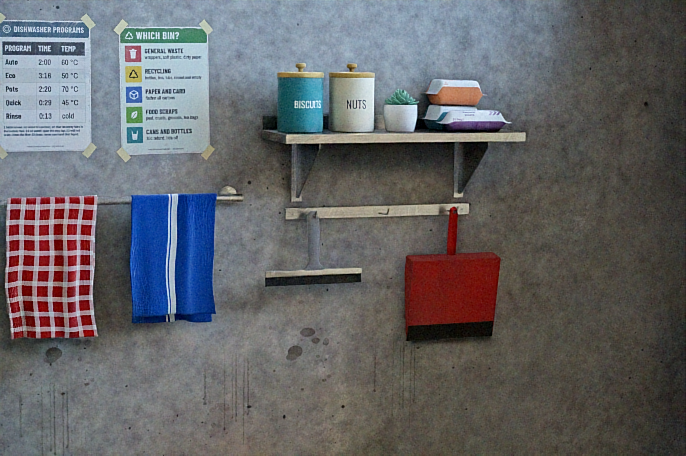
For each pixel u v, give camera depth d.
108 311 3.461
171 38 3.431
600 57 3.822
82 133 3.388
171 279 3.426
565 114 3.807
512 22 3.724
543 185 3.811
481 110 3.541
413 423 3.769
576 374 3.915
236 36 3.484
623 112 3.865
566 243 3.855
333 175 3.611
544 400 3.891
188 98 3.462
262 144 3.539
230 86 3.494
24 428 3.428
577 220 3.858
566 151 3.822
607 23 3.816
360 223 3.651
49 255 3.324
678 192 3.952
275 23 3.513
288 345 3.626
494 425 3.849
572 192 3.843
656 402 4.011
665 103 3.905
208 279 3.456
